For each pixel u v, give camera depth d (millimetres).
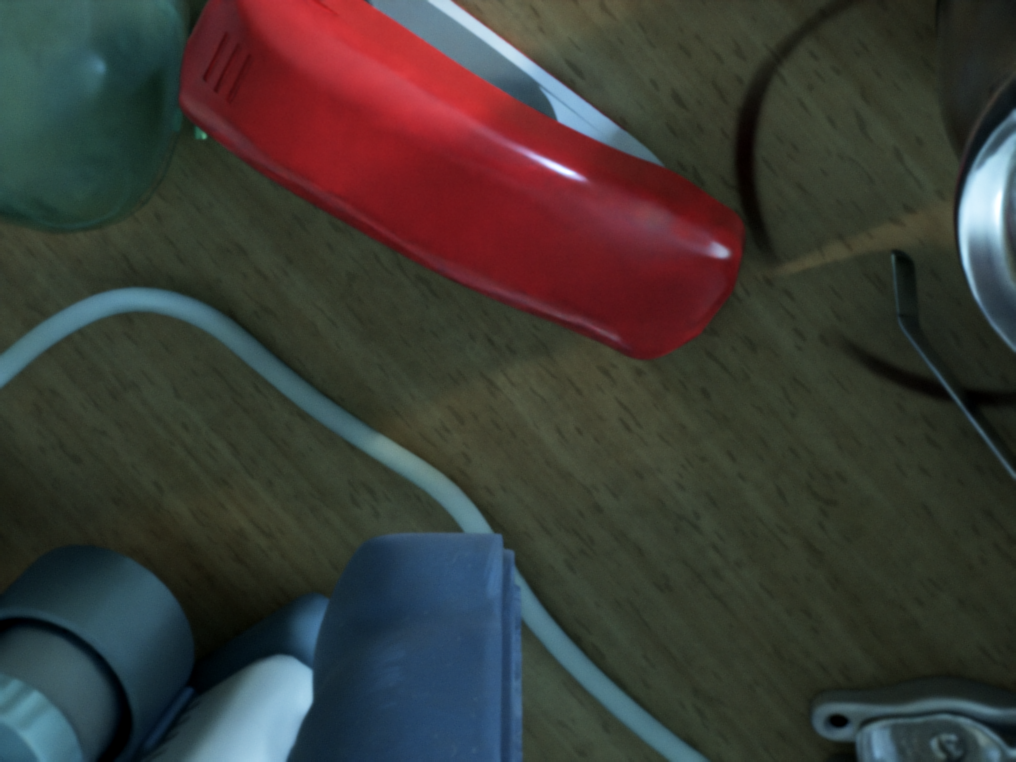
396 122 305
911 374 355
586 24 346
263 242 394
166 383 420
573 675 408
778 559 384
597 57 349
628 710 408
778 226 351
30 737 360
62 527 451
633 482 388
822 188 345
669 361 372
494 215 313
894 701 383
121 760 396
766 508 380
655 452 383
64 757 366
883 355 356
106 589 398
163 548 443
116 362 422
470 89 314
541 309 328
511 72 346
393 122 305
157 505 437
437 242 317
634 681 412
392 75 304
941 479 363
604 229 316
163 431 427
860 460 368
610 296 327
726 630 397
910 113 333
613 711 409
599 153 323
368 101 303
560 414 387
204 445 424
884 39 329
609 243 318
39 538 456
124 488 439
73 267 414
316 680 162
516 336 382
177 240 401
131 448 432
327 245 388
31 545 458
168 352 416
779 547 383
